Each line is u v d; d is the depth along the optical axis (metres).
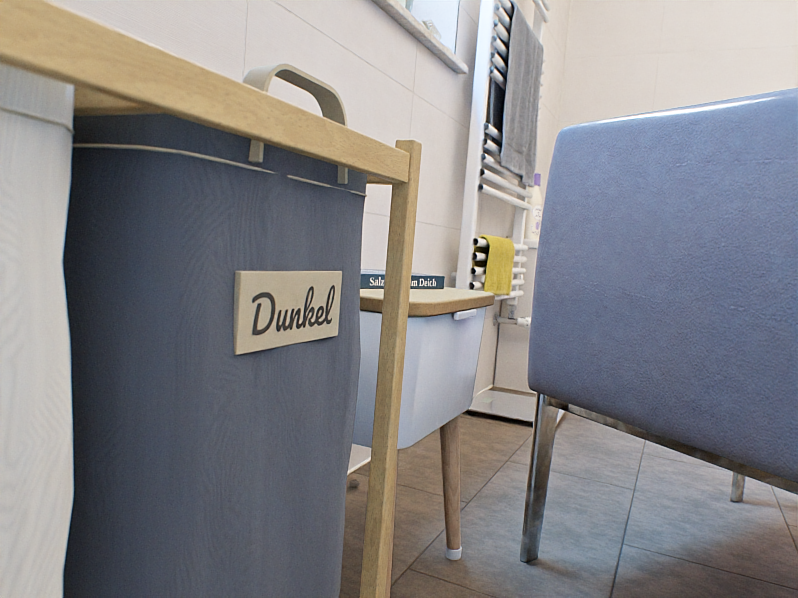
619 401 0.833
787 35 2.518
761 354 0.670
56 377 0.313
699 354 0.732
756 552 1.118
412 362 0.729
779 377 0.654
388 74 1.311
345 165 0.503
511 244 1.977
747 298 0.684
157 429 0.387
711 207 0.724
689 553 1.093
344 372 0.581
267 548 0.495
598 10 2.829
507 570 0.982
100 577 0.395
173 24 0.774
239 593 0.466
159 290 0.381
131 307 0.377
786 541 1.175
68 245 0.393
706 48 2.646
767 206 0.669
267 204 0.451
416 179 0.616
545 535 1.117
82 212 0.389
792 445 0.644
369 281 0.838
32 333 0.296
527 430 1.787
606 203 0.857
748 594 0.969
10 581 0.300
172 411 0.389
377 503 0.636
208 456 0.418
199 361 0.403
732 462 0.730
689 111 0.766
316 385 0.538
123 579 0.390
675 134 0.775
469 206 1.698
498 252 1.818
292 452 0.513
